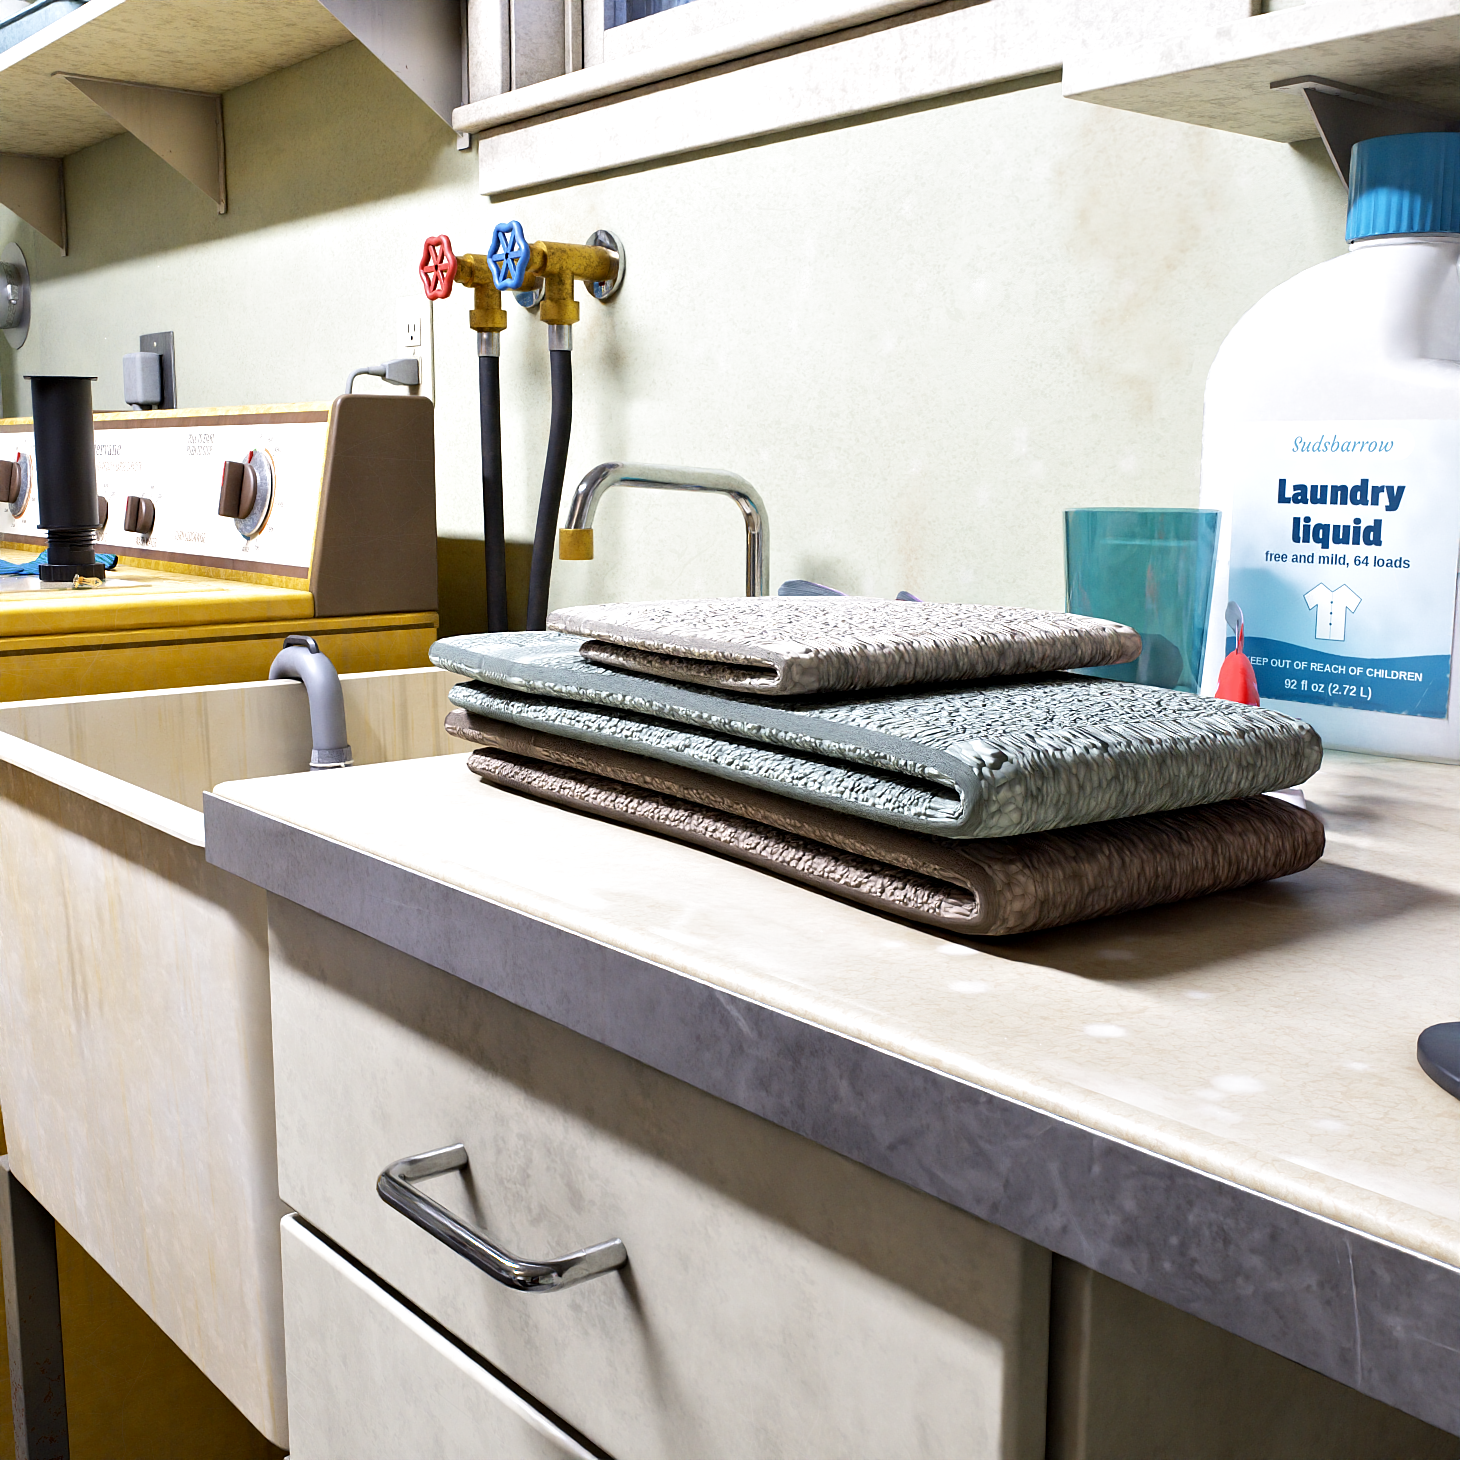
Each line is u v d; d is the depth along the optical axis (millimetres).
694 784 603
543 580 1539
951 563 1229
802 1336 482
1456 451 767
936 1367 440
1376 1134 356
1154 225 1066
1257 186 1008
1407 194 795
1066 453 1138
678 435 1461
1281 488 832
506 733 704
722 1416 516
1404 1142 352
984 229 1174
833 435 1312
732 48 1315
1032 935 504
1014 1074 392
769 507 1378
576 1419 583
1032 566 1171
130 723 1296
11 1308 1280
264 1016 835
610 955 506
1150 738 502
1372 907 537
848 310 1285
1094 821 491
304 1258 749
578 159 1514
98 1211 1081
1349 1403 514
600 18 1607
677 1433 536
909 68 1197
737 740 573
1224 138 1022
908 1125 413
